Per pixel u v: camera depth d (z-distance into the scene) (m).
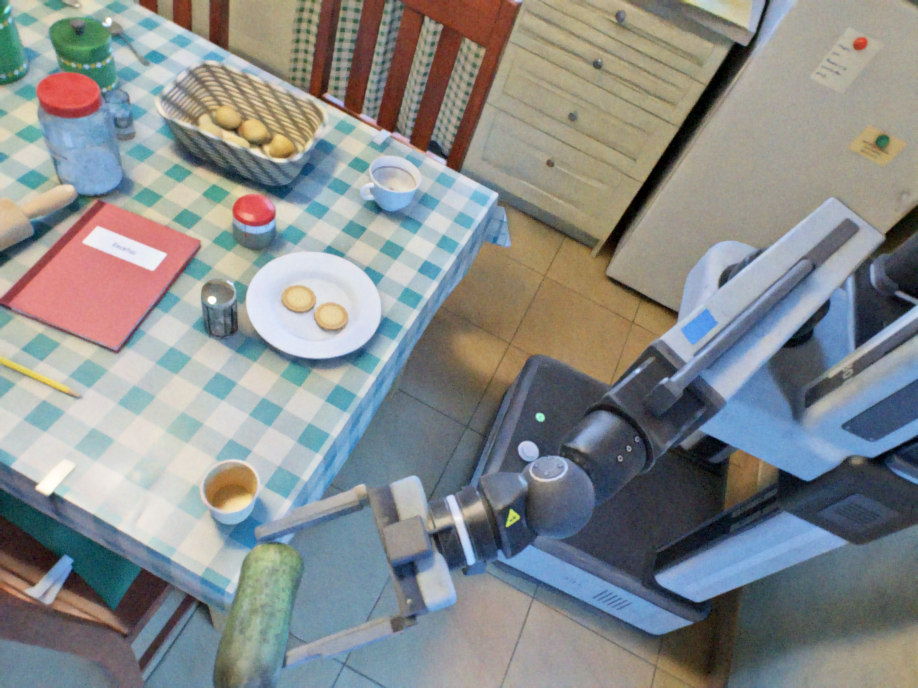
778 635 1.388
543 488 0.555
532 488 0.560
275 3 2.053
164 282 0.881
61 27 0.997
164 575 0.769
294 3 2.017
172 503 0.737
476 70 1.938
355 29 2.041
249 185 1.033
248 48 2.217
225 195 1.009
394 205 1.049
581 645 1.513
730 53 1.998
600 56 1.742
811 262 0.753
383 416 1.713
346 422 0.849
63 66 1.010
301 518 0.572
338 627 1.403
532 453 1.436
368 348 0.919
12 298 0.812
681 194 1.842
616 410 0.616
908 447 0.816
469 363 1.879
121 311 0.840
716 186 1.780
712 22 1.547
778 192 1.720
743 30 1.532
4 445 0.726
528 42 1.794
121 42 1.143
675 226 1.923
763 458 0.908
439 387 1.807
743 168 1.713
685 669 1.543
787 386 0.894
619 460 0.585
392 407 1.735
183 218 0.964
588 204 2.093
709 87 2.064
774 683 1.323
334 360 0.894
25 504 0.952
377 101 2.176
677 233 1.938
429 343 1.882
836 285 0.790
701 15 1.546
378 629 0.530
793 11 1.418
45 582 0.908
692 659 1.561
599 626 1.548
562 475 0.557
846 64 1.447
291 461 0.799
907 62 1.397
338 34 2.043
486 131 2.055
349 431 0.884
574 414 1.536
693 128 1.914
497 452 1.431
